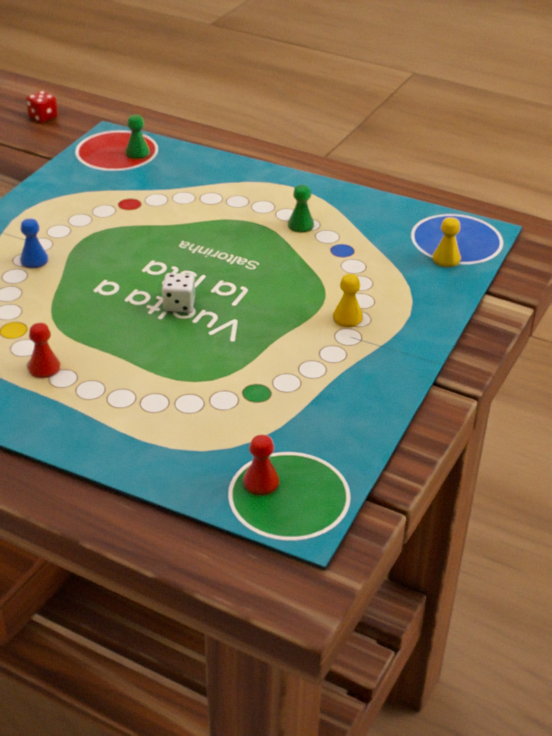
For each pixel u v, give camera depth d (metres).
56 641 0.793
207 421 0.540
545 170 1.638
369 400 0.555
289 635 0.448
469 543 1.073
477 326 0.608
